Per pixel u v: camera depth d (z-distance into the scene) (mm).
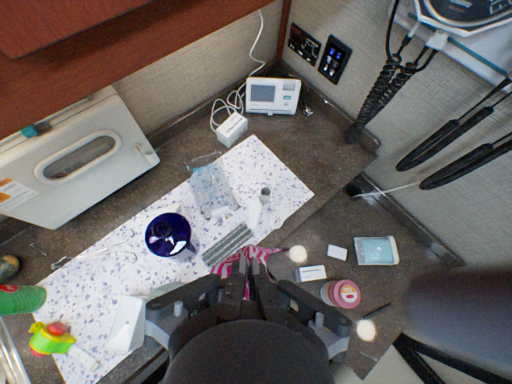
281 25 807
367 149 842
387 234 915
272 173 796
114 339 544
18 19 161
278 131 864
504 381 685
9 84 199
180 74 688
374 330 790
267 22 764
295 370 78
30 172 473
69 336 591
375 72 673
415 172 770
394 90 532
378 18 586
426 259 885
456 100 563
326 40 731
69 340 582
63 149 482
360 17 616
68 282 648
